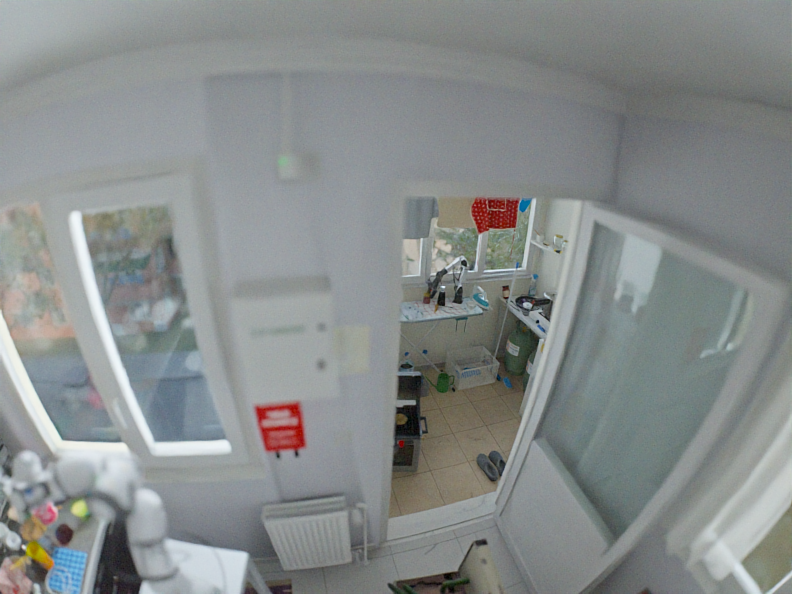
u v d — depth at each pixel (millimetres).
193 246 1007
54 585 706
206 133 883
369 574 1768
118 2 380
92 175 855
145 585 907
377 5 574
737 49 343
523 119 1076
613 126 1160
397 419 2491
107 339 1068
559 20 540
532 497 1690
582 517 1257
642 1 352
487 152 1096
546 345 1783
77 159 798
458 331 3650
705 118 794
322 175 1011
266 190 990
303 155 955
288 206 1024
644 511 925
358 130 982
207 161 914
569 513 1367
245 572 1086
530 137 1107
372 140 1003
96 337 1029
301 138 954
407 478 2471
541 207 3326
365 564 1827
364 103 954
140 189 898
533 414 1704
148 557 717
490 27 658
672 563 870
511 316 3750
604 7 424
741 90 536
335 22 678
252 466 1429
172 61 743
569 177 1204
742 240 752
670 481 840
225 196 966
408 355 3281
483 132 1066
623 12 418
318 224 1068
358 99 946
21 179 753
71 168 801
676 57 534
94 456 722
